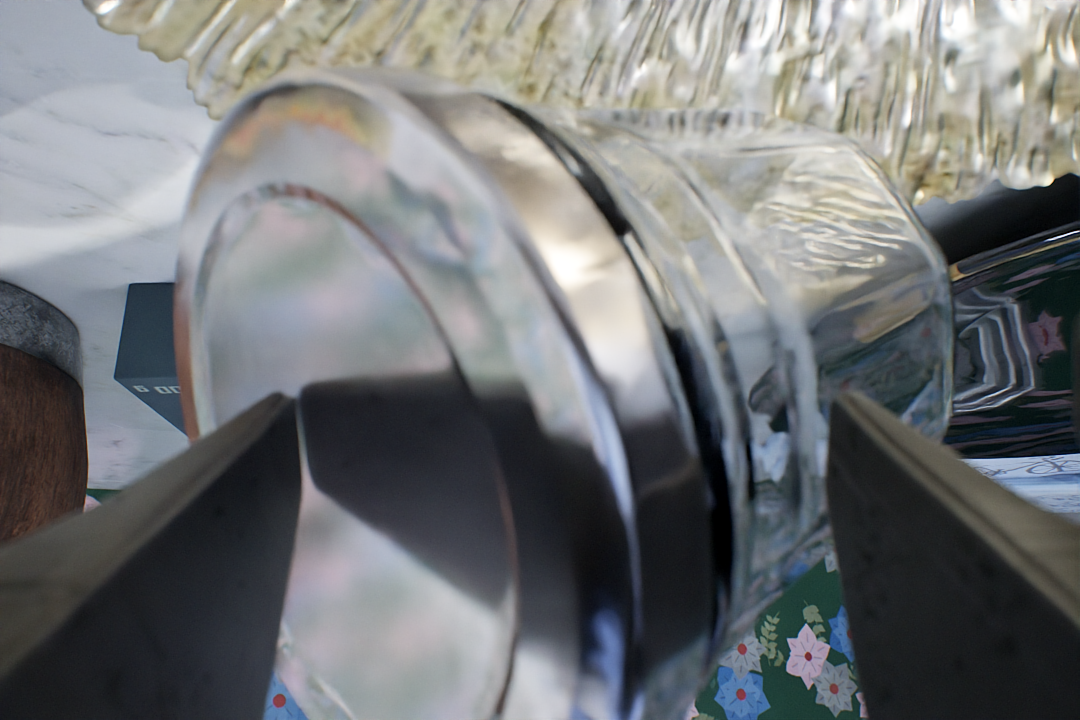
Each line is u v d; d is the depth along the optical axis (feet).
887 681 0.262
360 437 0.292
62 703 0.180
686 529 0.230
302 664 0.369
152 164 0.793
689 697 0.252
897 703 0.255
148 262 0.964
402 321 0.259
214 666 0.249
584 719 0.237
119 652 0.201
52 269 0.975
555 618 0.233
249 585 0.273
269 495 0.289
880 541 0.265
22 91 0.698
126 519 0.219
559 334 0.218
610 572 0.220
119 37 0.644
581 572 0.224
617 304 0.229
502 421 0.231
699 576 0.236
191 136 0.756
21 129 0.743
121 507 0.225
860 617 0.281
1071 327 1.102
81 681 0.187
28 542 0.208
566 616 0.230
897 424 0.274
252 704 0.276
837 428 0.304
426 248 0.240
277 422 0.298
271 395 0.311
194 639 0.237
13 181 0.814
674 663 0.236
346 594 0.325
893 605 0.257
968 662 0.215
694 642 0.241
